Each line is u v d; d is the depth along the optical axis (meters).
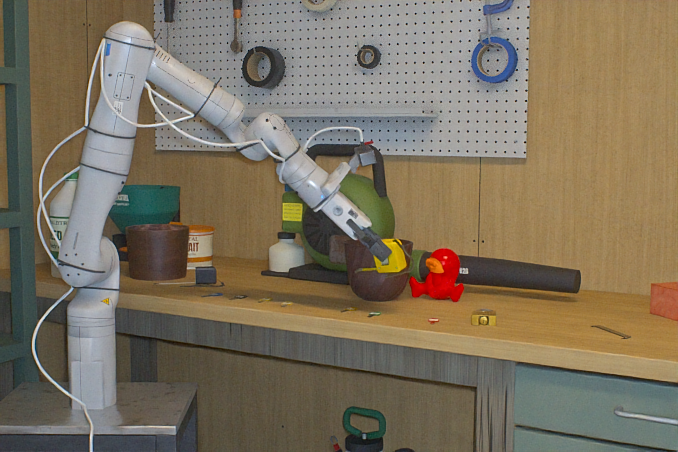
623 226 2.231
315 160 2.650
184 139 2.849
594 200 2.261
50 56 2.714
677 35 2.130
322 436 2.722
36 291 2.352
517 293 2.224
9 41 2.064
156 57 1.784
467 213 2.431
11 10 2.053
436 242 2.483
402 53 2.456
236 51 2.687
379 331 1.861
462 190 2.433
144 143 2.966
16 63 2.061
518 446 1.755
